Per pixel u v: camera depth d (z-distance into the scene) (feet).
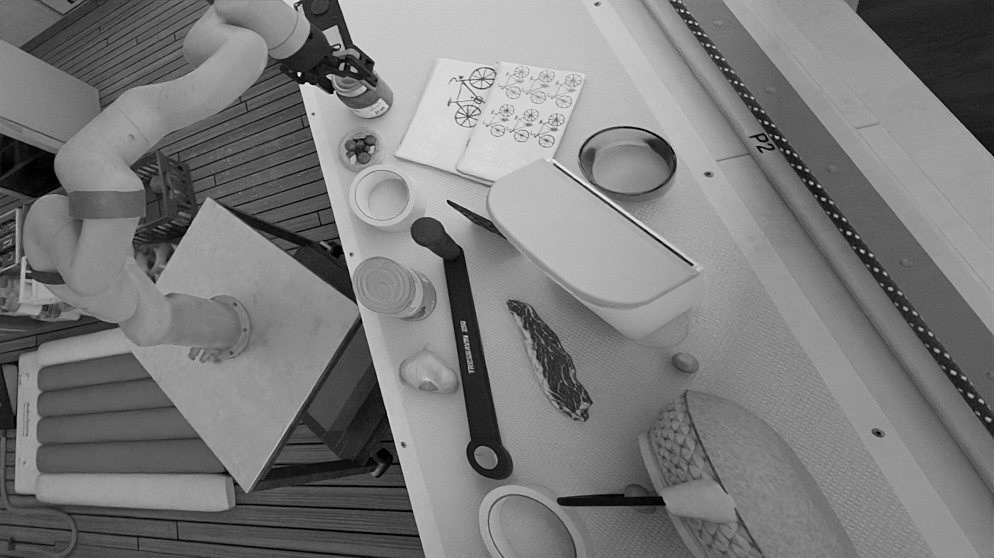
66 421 7.091
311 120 3.474
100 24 10.091
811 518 1.497
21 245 8.330
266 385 3.581
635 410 2.116
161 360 4.173
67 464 6.838
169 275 4.393
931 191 1.924
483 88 2.843
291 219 6.274
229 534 5.554
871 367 1.883
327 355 3.394
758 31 2.284
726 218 2.132
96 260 2.423
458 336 2.481
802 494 1.529
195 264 4.265
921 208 1.872
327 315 3.476
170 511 6.046
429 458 2.488
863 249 1.821
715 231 2.137
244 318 3.807
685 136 2.290
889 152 2.013
